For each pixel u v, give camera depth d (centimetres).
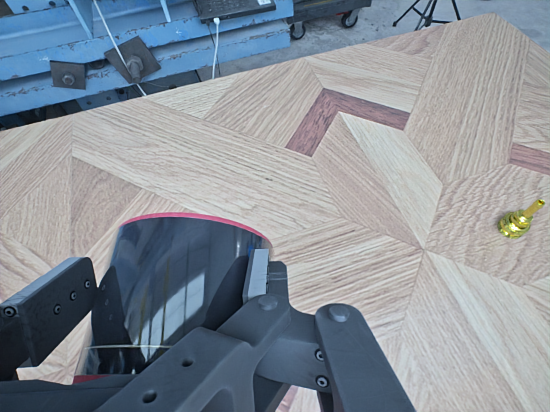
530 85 64.2
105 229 50.7
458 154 55.7
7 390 6.8
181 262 12.0
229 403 6.8
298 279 45.2
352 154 56.6
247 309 8.8
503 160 54.6
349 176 54.2
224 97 65.9
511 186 51.8
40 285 10.9
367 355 6.9
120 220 51.4
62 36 112.8
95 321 11.9
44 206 53.5
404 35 74.9
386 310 42.5
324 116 61.8
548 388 37.2
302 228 49.4
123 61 106.1
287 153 57.3
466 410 36.3
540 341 39.8
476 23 76.3
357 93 64.9
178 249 12.3
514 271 44.5
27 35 113.9
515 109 60.9
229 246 13.0
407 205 50.8
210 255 12.5
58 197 54.3
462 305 42.4
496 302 42.4
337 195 52.3
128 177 56.0
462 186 52.2
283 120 61.7
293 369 8.5
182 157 57.9
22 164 58.6
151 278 11.7
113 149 59.6
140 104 65.9
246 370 7.1
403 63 69.4
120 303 11.6
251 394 7.3
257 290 9.9
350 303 43.1
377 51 72.0
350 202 51.5
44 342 10.6
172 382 5.8
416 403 36.9
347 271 45.5
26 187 55.7
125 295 11.6
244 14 102.7
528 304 42.1
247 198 52.7
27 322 10.0
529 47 70.6
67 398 6.4
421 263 45.7
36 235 50.6
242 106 64.2
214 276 12.2
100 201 53.5
